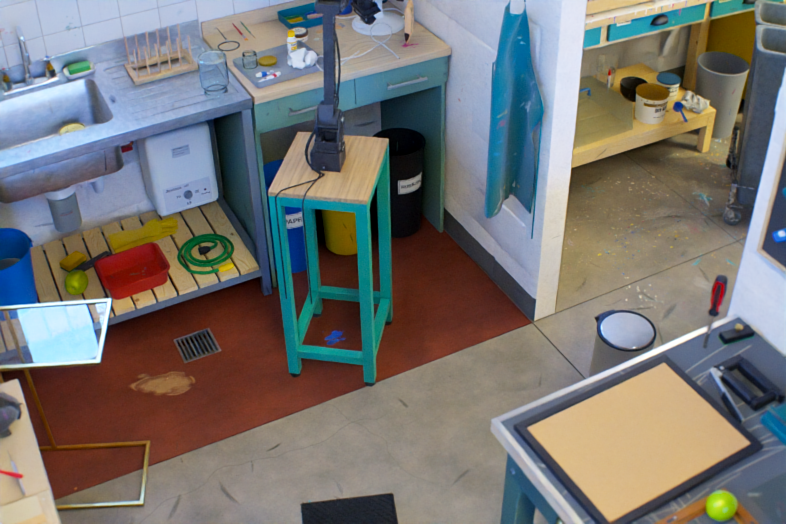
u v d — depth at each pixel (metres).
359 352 3.459
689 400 2.183
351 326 3.775
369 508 2.850
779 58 3.683
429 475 3.186
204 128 3.795
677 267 4.020
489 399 3.453
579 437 2.107
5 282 3.454
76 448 3.283
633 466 2.037
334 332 3.748
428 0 3.745
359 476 3.188
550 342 3.688
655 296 3.876
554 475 2.039
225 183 4.190
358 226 3.075
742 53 4.940
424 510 3.072
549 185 3.390
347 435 3.332
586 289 3.921
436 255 4.116
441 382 3.526
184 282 3.752
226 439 3.324
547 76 3.157
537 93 3.180
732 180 4.120
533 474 2.058
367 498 2.880
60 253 3.916
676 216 4.308
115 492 3.138
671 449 2.070
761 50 3.697
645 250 4.116
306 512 2.843
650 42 5.016
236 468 3.221
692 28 5.055
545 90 3.198
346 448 3.286
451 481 3.163
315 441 3.313
